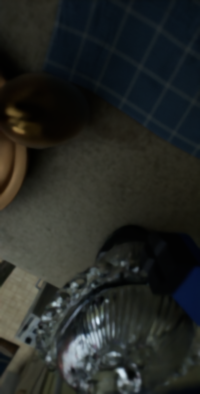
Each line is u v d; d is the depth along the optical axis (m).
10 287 1.749
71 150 0.217
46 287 1.236
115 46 0.172
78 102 0.136
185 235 0.078
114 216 0.245
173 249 0.069
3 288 1.768
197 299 0.068
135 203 0.233
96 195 0.236
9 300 1.829
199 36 0.162
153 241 0.077
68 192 0.239
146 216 0.239
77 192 0.238
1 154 0.212
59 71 0.185
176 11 0.156
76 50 0.177
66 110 0.124
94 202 0.240
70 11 0.165
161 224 0.240
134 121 0.196
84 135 0.209
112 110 0.195
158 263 0.074
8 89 0.112
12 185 0.206
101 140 0.208
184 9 0.155
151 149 0.205
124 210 0.239
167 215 0.234
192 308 0.070
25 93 0.110
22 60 0.187
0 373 2.442
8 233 0.279
